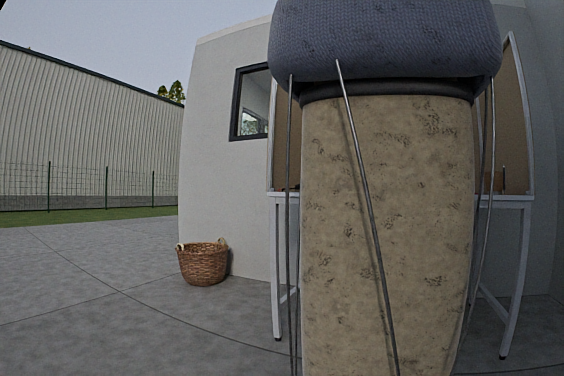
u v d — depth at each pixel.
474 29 0.301
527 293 1.552
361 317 0.396
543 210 1.534
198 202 2.339
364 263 0.396
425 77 0.392
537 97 1.531
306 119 0.440
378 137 0.391
